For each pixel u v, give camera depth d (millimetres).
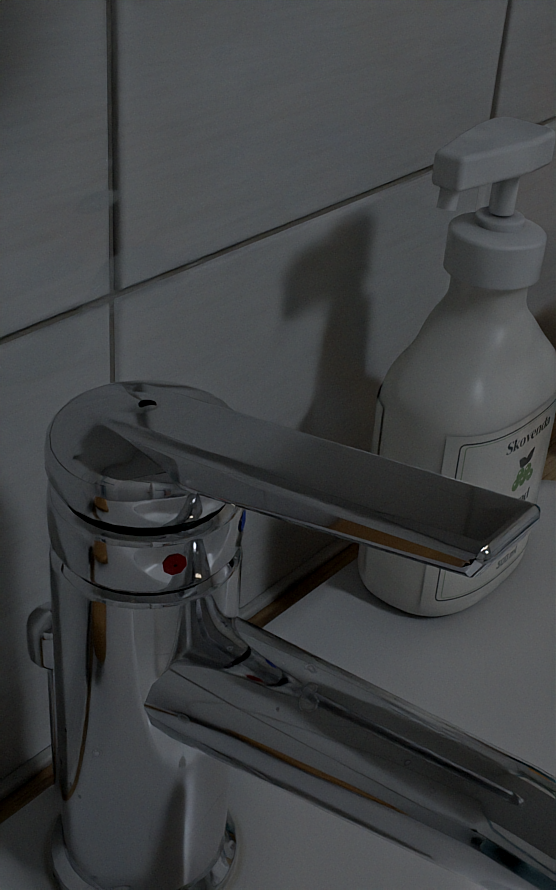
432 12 408
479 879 233
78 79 296
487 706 394
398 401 394
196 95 331
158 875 310
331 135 389
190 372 377
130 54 306
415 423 391
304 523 229
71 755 297
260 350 403
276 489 230
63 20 285
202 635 274
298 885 330
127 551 255
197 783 299
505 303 388
